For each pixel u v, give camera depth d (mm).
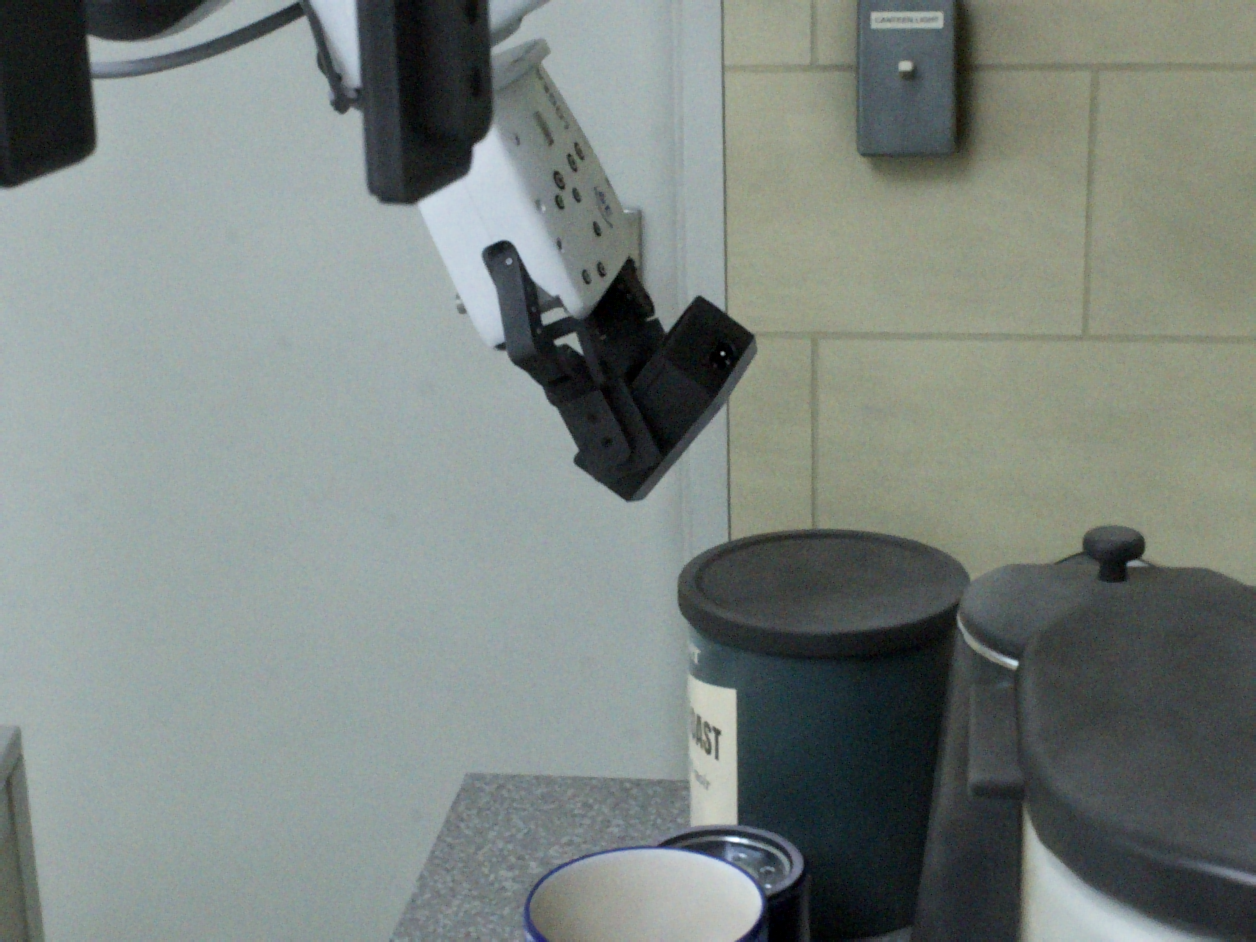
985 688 621
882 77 1684
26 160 407
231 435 1961
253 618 2011
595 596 1964
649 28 1812
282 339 1929
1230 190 1717
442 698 2012
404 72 379
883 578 1125
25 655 2050
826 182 1753
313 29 942
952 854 921
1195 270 1738
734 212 1769
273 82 1863
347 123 1866
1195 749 564
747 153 1754
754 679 1082
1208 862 514
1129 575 931
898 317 1778
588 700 1995
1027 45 1703
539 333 941
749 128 1748
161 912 2113
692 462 1834
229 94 1871
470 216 945
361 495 1963
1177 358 1760
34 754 2080
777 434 1819
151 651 2033
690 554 1910
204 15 953
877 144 1699
